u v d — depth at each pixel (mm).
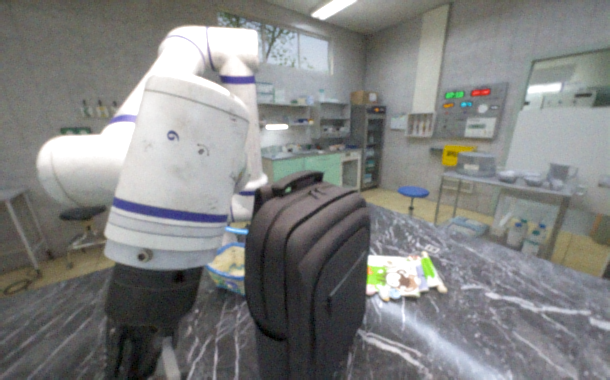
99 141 285
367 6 3262
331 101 3935
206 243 205
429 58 3507
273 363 417
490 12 2883
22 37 1949
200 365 540
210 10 2729
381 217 1368
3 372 531
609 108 1629
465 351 564
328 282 392
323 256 371
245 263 400
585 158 1761
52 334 626
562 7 2420
